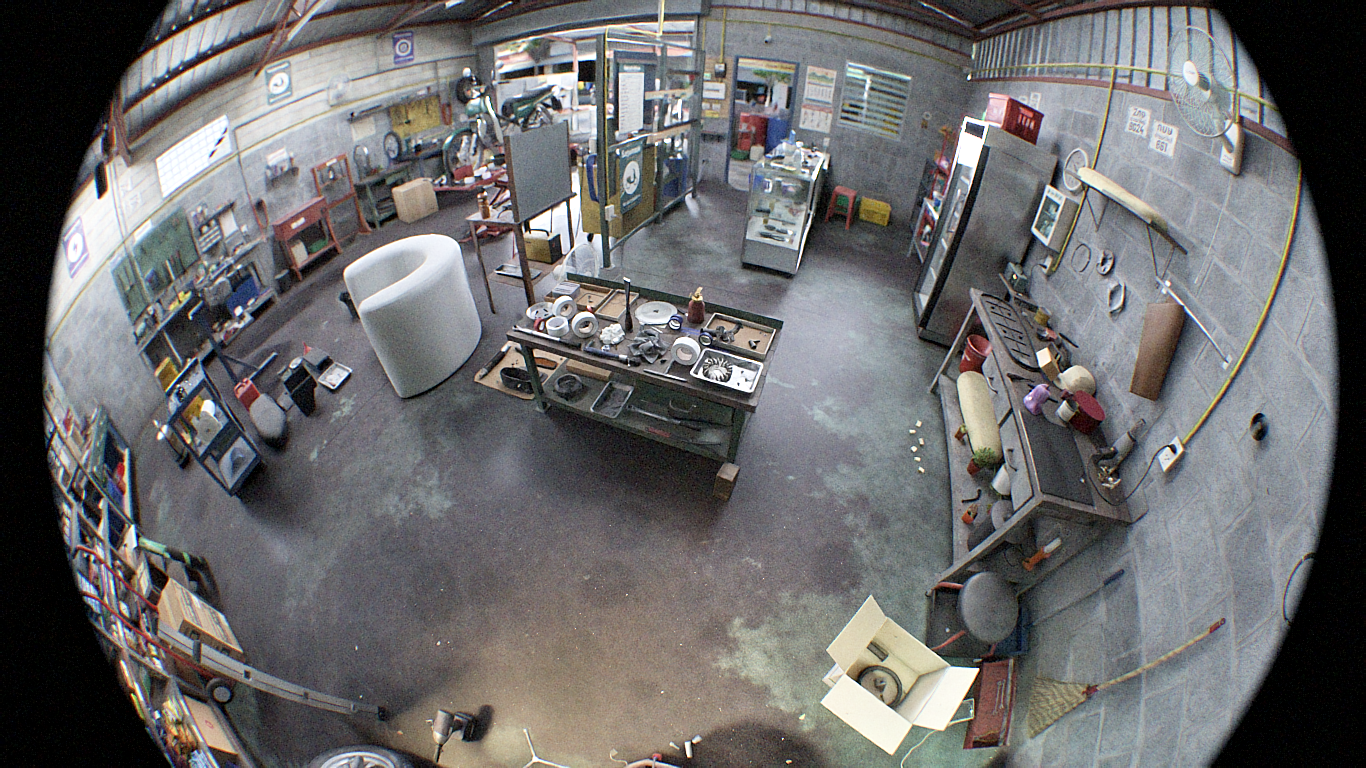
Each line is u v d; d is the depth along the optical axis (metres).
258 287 3.022
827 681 1.184
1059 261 1.688
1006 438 1.328
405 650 1.122
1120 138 0.918
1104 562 0.883
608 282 2.075
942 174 3.960
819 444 2.098
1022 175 1.773
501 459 1.909
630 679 1.213
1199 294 0.559
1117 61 0.718
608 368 1.677
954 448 1.866
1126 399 1.014
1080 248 1.461
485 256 3.580
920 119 3.944
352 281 2.072
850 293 3.330
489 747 0.912
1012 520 1.104
